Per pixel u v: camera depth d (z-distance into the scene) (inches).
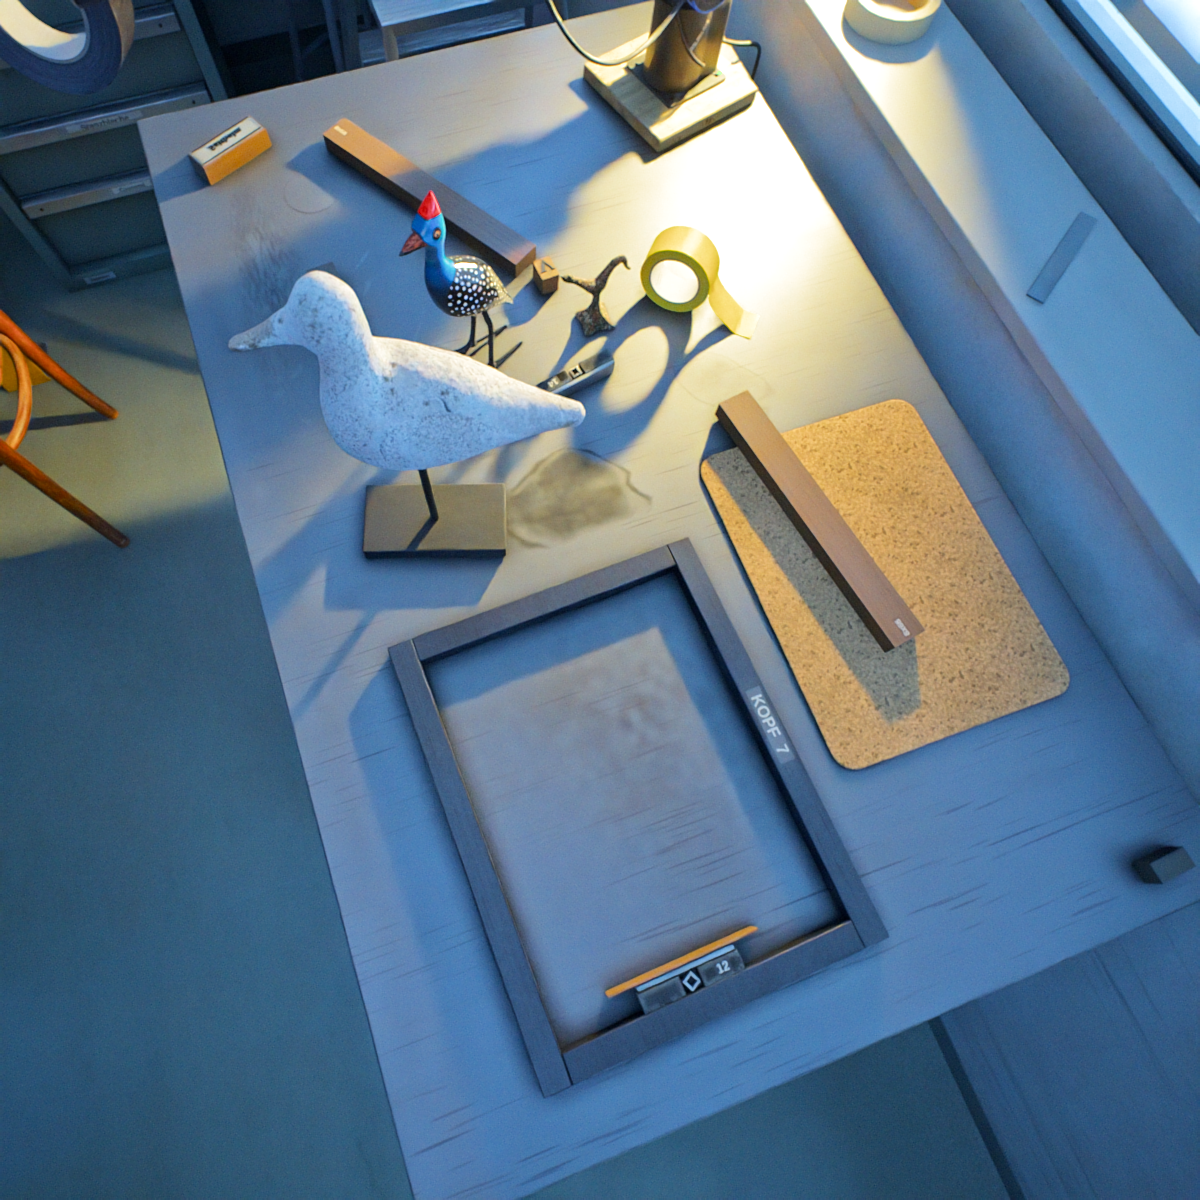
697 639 26.36
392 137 33.64
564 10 45.21
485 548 26.59
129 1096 52.26
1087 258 28.50
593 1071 21.43
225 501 66.99
